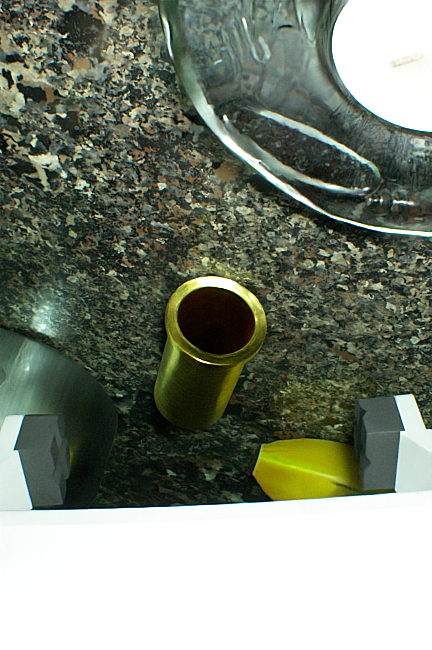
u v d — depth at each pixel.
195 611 0.131
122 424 0.325
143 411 0.313
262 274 0.235
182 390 0.245
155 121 0.195
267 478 0.293
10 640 0.126
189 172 0.207
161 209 0.221
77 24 0.174
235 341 0.253
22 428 0.193
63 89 0.191
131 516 0.152
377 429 0.188
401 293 0.230
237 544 0.144
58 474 0.194
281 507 0.153
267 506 0.154
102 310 0.264
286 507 0.153
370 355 0.256
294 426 0.301
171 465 0.347
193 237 0.228
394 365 0.258
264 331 0.233
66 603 0.133
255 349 0.229
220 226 0.222
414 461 0.185
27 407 0.271
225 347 0.261
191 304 0.242
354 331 0.248
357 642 0.124
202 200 0.215
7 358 0.276
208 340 0.263
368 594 0.133
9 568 0.140
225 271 0.237
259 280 0.237
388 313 0.238
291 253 0.225
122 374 0.294
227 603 0.133
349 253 0.221
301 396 0.283
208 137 0.196
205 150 0.200
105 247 0.238
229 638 0.126
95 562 0.141
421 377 0.261
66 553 0.143
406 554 0.140
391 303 0.234
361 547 0.142
